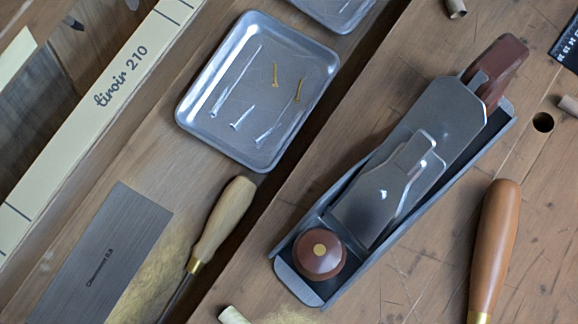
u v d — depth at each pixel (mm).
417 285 734
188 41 827
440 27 801
